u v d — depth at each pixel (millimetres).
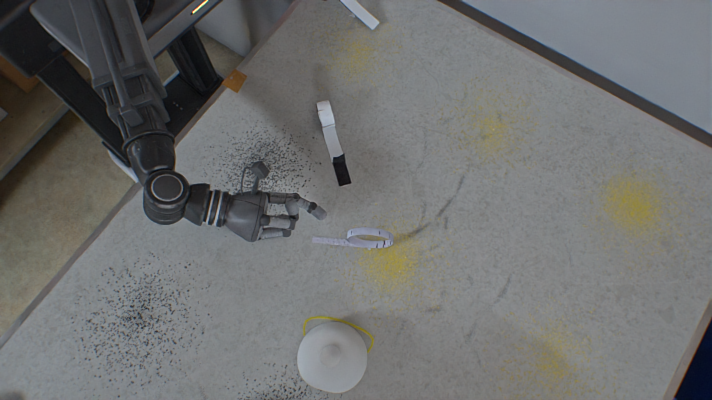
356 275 965
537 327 930
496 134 1051
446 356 916
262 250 983
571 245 976
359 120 1066
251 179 1029
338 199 1012
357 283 960
